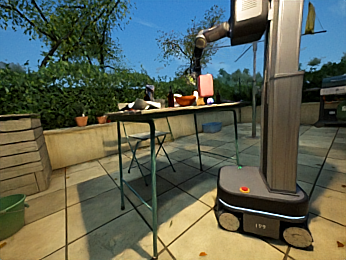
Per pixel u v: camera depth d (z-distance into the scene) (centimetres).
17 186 129.1
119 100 299.0
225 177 90.1
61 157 200.8
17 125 126.0
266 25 66.0
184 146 257.9
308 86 400.0
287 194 69.0
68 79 226.7
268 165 75.3
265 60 76.0
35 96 211.2
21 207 94.5
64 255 74.6
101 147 232.7
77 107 214.6
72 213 105.0
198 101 129.9
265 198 68.0
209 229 81.3
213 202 103.4
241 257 65.8
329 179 121.3
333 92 290.9
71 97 233.1
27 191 133.3
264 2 63.6
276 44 62.2
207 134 346.7
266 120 77.1
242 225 82.3
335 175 126.7
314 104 353.4
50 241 83.7
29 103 206.8
